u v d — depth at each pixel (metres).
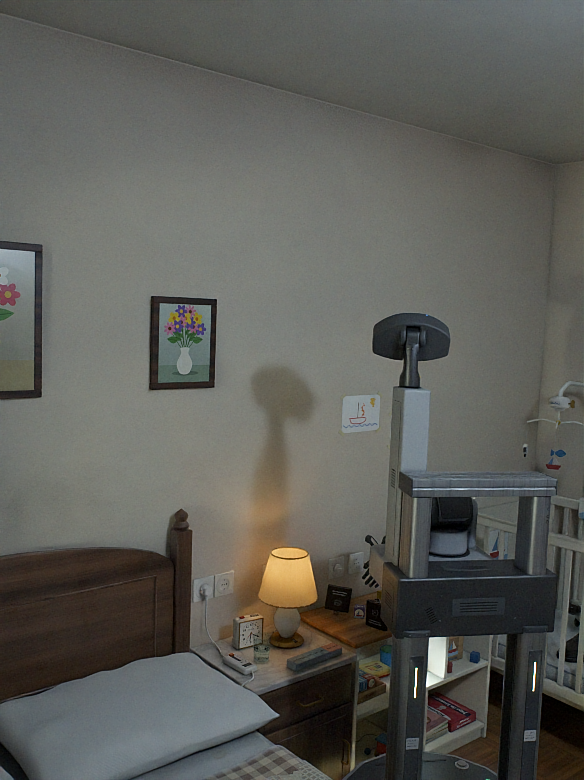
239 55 2.360
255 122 2.647
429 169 3.223
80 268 2.303
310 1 1.935
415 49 2.250
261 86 2.648
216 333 2.632
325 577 3.076
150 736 2.007
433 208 3.262
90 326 2.341
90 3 2.000
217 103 2.545
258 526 2.833
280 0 1.935
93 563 2.372
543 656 2.175
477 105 2.808
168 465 2.564
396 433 2.196
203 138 2.524
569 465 3.792
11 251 2.152
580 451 3.744
